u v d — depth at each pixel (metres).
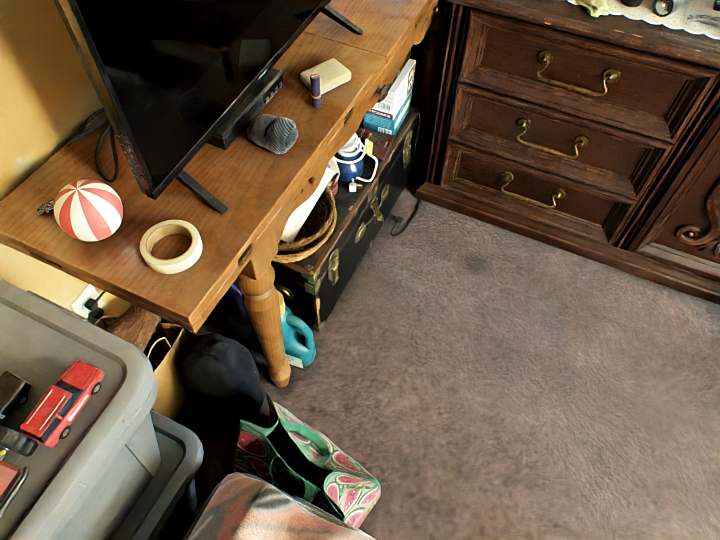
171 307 0.903
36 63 1.016
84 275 0.960
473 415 1.606
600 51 1.400
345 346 1.727
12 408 0.815
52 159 1.089
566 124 1.612
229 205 1.027
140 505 1.126
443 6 1.652
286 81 1.232
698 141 1.470
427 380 1.666
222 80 1.023
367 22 1.363
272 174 1.073
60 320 0.894
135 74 0.816
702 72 1.328
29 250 0.990
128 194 1.040
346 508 1.308
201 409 1.523
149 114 0.873
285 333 1.556
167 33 0.848
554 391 1.650
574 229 1.874
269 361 1.494
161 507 1.116
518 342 1.741
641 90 1.451
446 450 1.549
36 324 0.898
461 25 1.522
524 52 1.511
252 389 1.451
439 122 1.812
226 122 1.096
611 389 1.656
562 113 1.571
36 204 1.024
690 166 1.523
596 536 1.432
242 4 1.000
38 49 1.010
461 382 1.663
